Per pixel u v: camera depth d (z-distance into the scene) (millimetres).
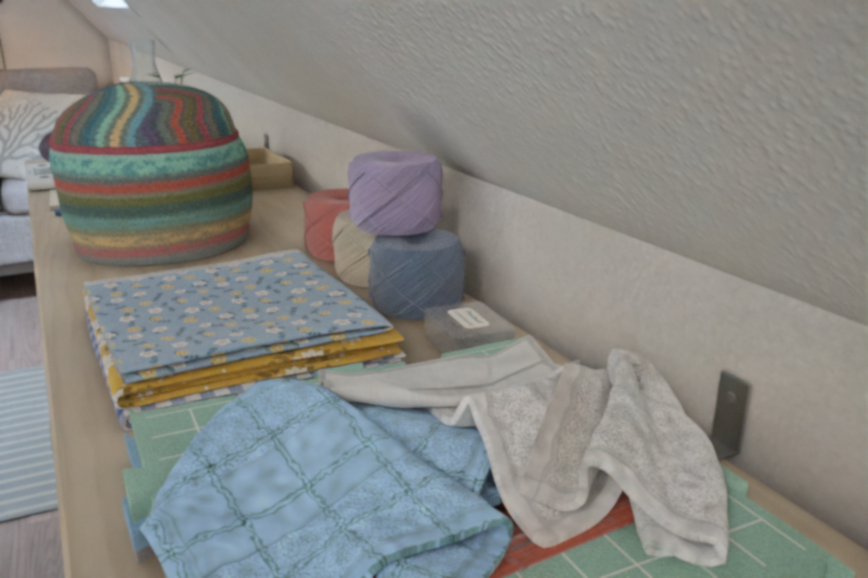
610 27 370
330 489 366
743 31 302
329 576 326
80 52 3593
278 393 407
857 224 349
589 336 641
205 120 858
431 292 709
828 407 448
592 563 356
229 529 345
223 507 355
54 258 889
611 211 565
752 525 383
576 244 639
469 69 548
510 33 454
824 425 452
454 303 731
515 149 612
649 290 568
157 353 543
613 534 376
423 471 366
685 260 532
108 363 565
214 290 688
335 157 1119
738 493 408
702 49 331
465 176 788
